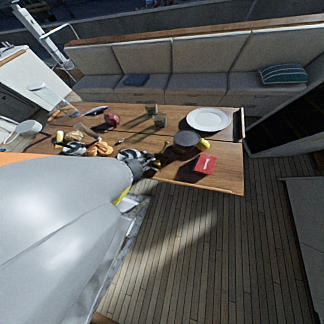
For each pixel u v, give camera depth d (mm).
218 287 747
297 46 880
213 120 559
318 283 625
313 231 697
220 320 681
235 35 886
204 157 439
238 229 880
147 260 858
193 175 460
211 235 883
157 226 957
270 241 824
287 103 758
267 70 960
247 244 831
